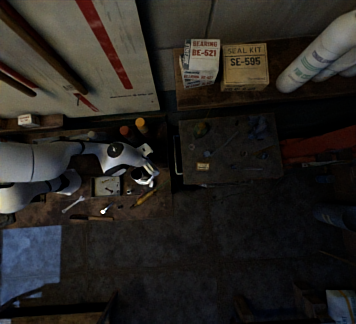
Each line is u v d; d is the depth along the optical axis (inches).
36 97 20.91
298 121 44.81
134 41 13.73
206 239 66.57
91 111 26.11
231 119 33.41
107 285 65.73
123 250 67.00
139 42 13.87
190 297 64.41
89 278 66.20
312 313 55.02
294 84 13.64
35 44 12.32
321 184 67.65
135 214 33.68
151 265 66.08
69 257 67.29
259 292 63.92
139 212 33.70
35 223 34.04
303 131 56.96
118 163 20.48
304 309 58.61
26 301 65.92
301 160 34.70
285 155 36.98
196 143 33.07
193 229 67.13
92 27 12.22
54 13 11.03
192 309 63.92
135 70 17.32
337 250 64.77
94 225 68.39
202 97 15.36
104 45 13.89
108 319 56.38
